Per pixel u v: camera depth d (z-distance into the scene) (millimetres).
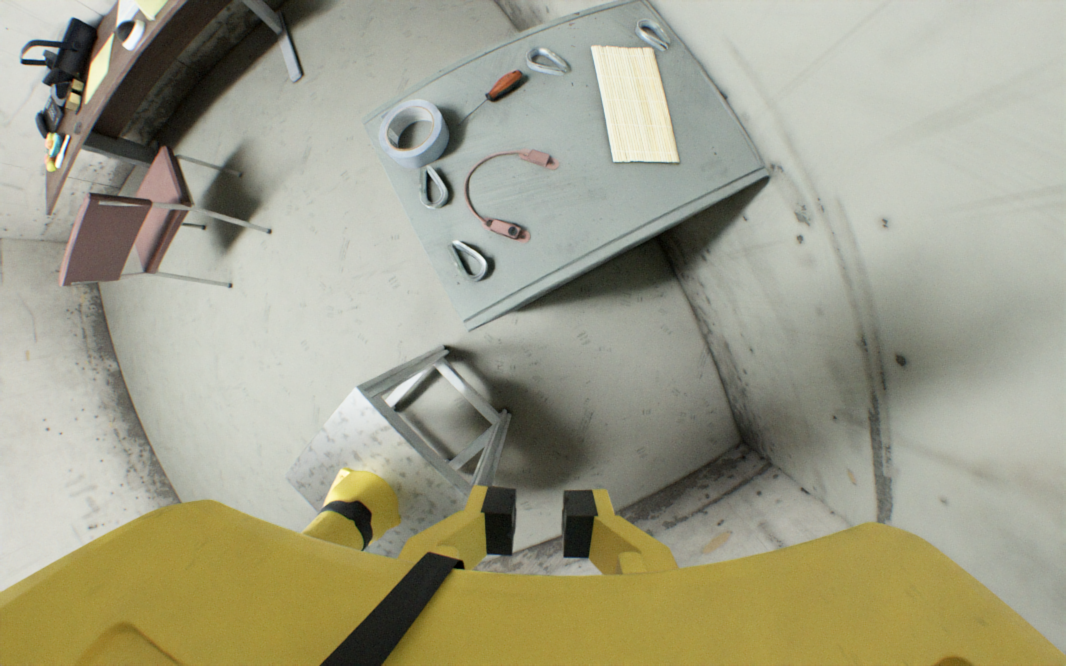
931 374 287
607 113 455
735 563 50
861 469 510
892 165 243
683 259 1052
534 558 1239
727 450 1250
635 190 476
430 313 1233
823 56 245
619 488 1283
